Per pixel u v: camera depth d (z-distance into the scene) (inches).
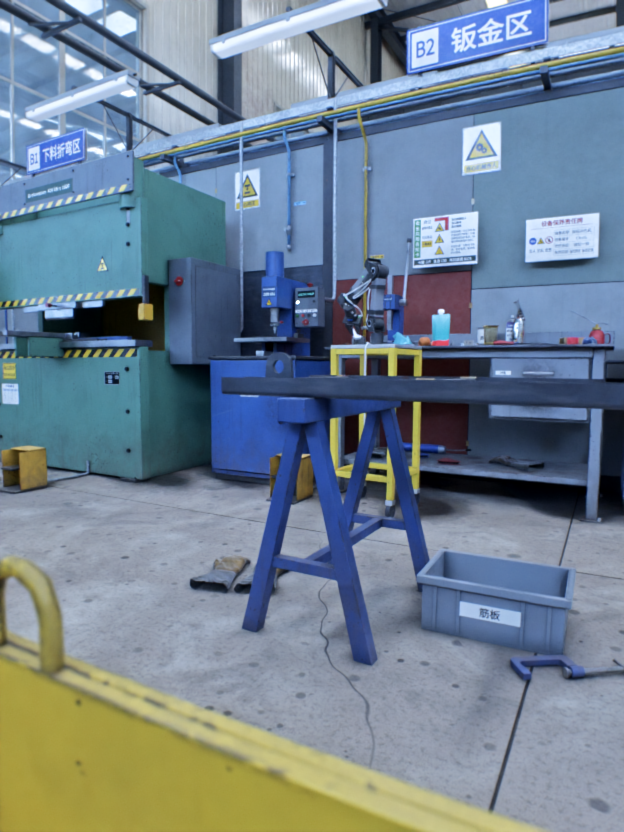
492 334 115.33
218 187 175.17
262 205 167.85
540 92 134.68
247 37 140.48
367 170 149.90
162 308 180.53
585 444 130.04
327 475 54.48
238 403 137.25
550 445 133.80
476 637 58.54
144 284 134.17
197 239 156.20
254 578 59.84
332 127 153.57
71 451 149.57
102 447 143.52
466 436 143.43
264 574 59.14
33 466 128.43
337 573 54.70
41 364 153.14
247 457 137.12
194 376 157.81
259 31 138.62
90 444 145.67
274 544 58.21
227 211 174.15
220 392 139.67
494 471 114.83
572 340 113.17
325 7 129.52
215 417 141.00
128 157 130.41
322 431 55.29
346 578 54.24
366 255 151.51
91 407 144.46
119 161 131.89
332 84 154.99
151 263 141.15
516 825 8.70
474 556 67.02
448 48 139.07
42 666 13.13
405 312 148.87
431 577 59.92
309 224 160.71
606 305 125.80
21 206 150.77
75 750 12.79
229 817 10.61
